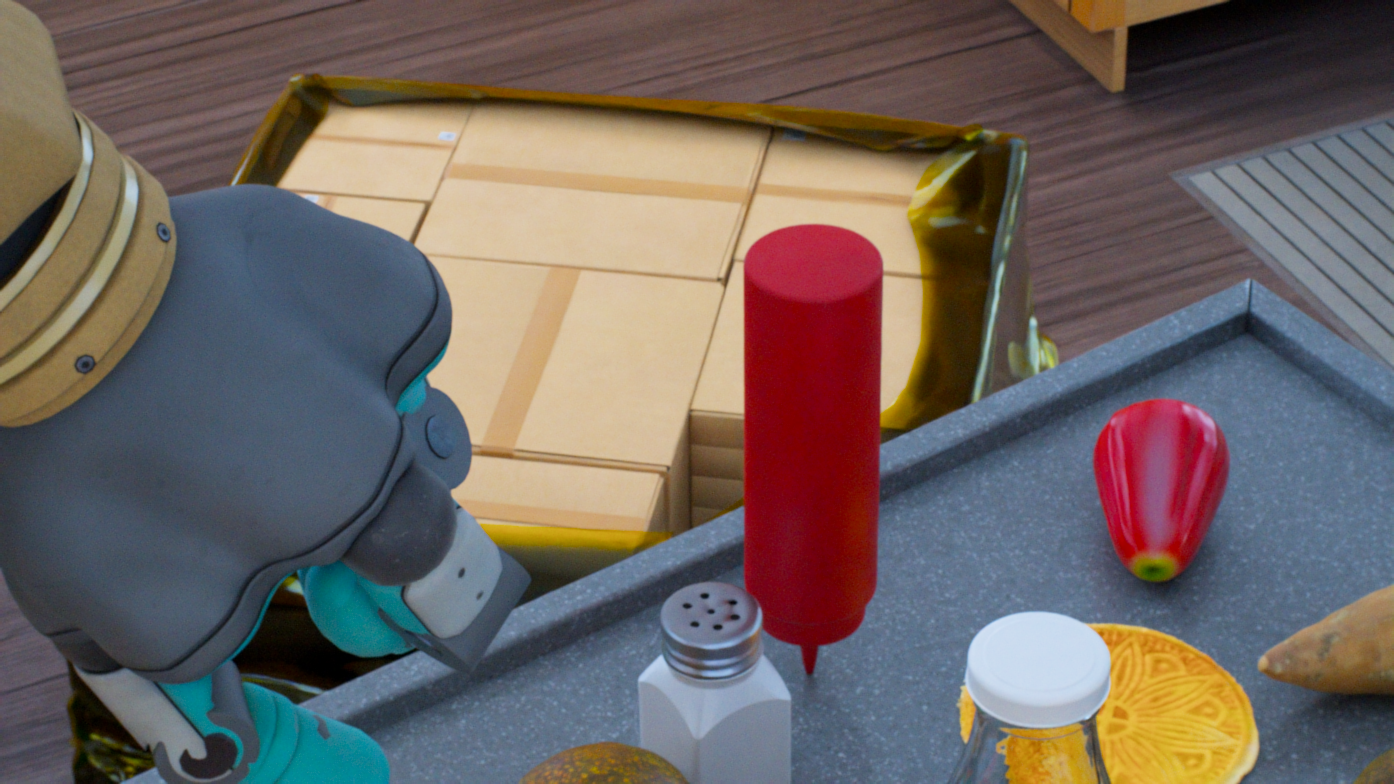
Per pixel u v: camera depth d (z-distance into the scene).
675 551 1.510
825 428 1.357
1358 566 1.514
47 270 0.628
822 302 1.322
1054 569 1.518
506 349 2.462
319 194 2.642
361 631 0.711
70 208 0.631
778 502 1.383
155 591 0.655
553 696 1.456
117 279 0.639
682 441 2.393
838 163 2.659
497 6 3.797
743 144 2.678
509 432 2.381
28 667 2.901
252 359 0.648
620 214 2.602
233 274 0.660
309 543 0.654
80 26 3.787
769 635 1.486
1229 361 1.642
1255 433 1.595
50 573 0.663
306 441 0.647
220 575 0.658
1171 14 3.598
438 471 0.732
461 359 2.454
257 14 3.796
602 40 3.731
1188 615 1.490
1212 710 1.434
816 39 3.723
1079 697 1.056
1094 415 1.609
